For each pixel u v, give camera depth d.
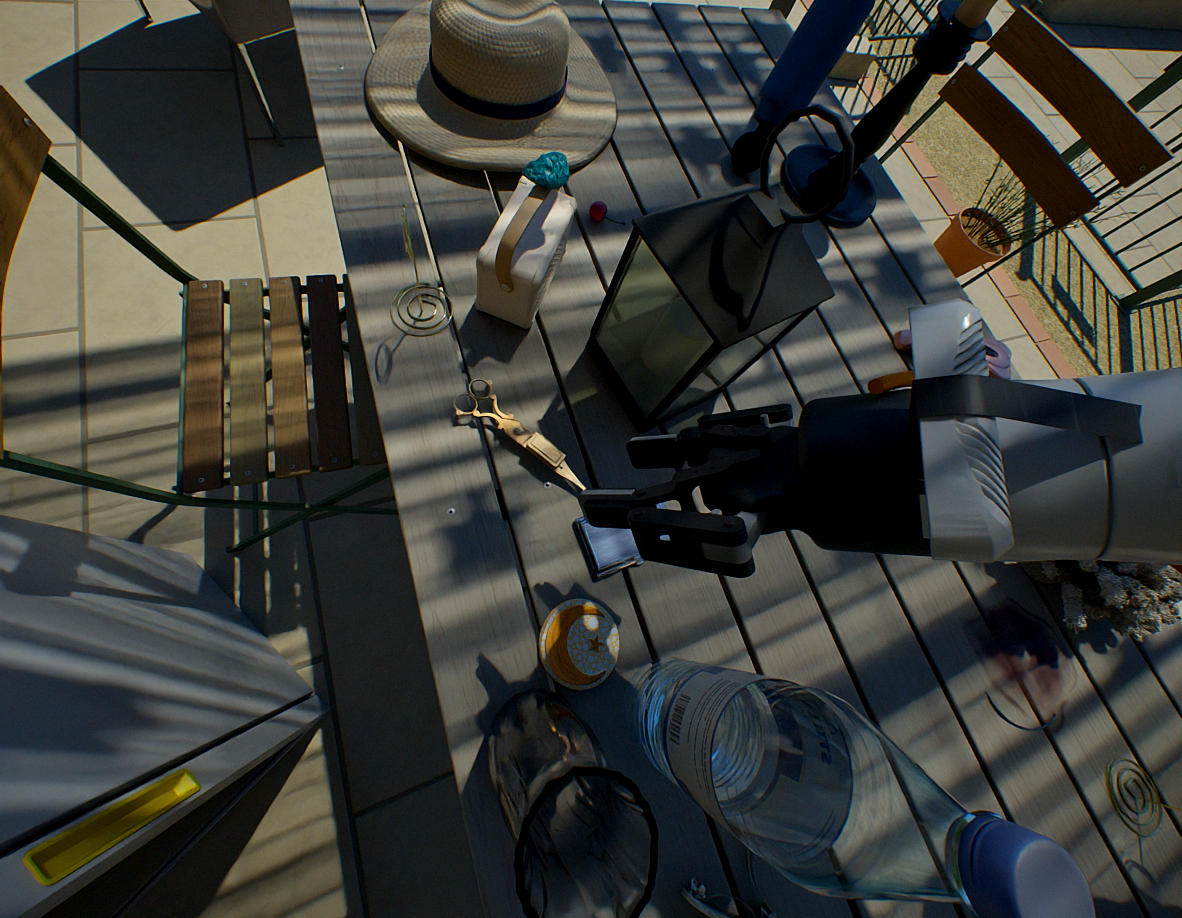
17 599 0.513
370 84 0.605
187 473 0.670
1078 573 0.529
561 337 0.546
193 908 0.833
